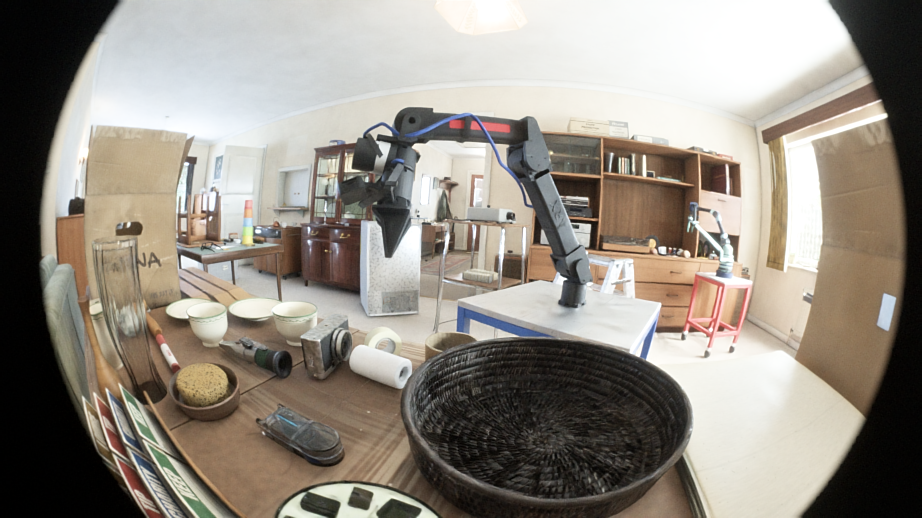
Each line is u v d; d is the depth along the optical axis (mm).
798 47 522
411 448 195
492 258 3048
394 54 2263
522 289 828
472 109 2967
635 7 1190
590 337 481
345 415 268
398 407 304
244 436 175
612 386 323
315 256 3078
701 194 2128
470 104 2967
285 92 2804
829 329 185
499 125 549
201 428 149
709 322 2089
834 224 202
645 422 246
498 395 342
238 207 3579
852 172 120
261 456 159
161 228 371
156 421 101
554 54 2130
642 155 2560
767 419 150
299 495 84
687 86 2021
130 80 832
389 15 1607
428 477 164
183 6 554
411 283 2635
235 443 158
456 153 7163
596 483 174
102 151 145
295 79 2500
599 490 164
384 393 330
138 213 297
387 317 2547
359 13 1522
